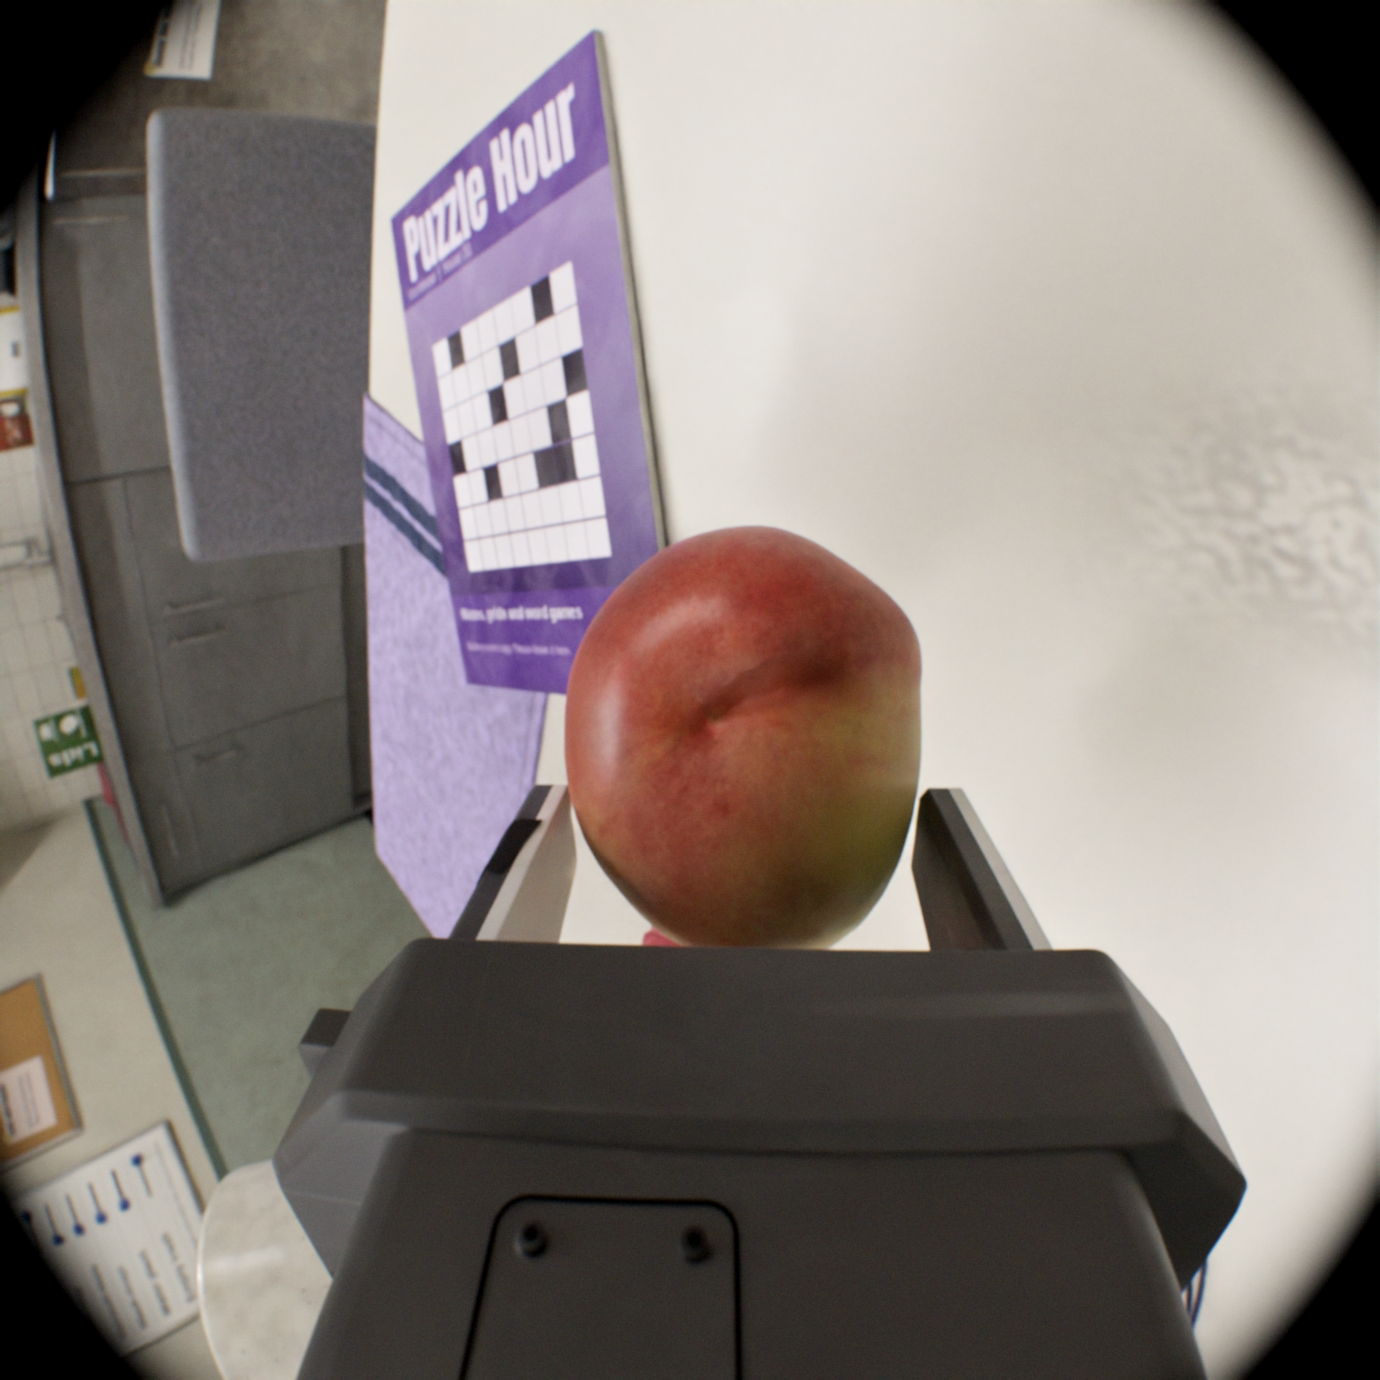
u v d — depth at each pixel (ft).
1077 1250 0.194
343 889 8.326
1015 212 0.647
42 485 5.190
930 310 0.732
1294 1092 0.648
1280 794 0.611
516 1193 0.219
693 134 0.873
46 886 7.216
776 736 0.406
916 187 0.706
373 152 2.364
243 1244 0.604
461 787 1.813
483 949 0.297
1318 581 0.552
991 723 0.803
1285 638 0.581
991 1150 0.222
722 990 0.276
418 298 1.371
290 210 2.293
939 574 0.803
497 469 1.312
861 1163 0.224
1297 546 0.558
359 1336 0.181
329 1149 0.247
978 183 0.663
